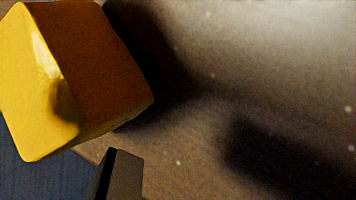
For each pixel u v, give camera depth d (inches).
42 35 4.65
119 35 5.70
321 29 4.21
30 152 5.20
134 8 5.44
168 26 5.22
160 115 5.64
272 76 4.61
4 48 5.07
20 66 4.97
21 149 5.30
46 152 5.04
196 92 5.23
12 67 5.06
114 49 5.22
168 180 5.85
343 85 4.22
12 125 5.30
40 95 4.87
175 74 5.34
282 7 4.37
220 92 5.03
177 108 5.45
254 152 4.98
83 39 4.99
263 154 4.92
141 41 5.51
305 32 4.30
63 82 4.60
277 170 4.87
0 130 23.74
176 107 5.46
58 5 5.02
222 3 4.73
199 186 5.57
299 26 4.32
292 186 4.81
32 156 5.20
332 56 4.21
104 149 6.43
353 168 4.38
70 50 4.79
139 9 5.40
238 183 5.21
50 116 4.85
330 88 4.30
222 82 4.98
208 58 5.01
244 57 4.74
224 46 4.85
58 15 4.92
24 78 4.97
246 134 4.98
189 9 4.99
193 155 5.50
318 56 4.29
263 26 4.53
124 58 5.26
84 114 4.53
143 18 5.40
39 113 4.95
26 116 5.10
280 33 4.45
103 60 5.03
